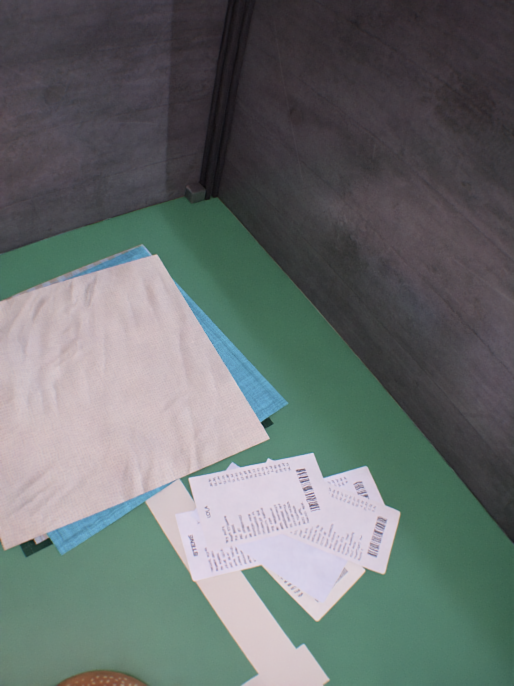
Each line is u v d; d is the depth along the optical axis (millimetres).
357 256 515
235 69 542
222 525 433
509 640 412
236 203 657
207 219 657
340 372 556
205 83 556
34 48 411
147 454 456
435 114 379
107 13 426
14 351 474
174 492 445
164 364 515
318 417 518
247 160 603
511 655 404
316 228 550
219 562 415
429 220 426
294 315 590
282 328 576
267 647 381
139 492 434
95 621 367
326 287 574
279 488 463
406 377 521
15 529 393
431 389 498
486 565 454
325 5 417
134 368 505
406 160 421
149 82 513
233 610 394
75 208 583
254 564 420
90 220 611
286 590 412
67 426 455
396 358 523
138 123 546
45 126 480
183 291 576
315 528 447
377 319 526
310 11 433
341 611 409
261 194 606
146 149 581
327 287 572
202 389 506
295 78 486
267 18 480
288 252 607
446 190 400
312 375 547
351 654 388
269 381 532
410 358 507
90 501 420
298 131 513
